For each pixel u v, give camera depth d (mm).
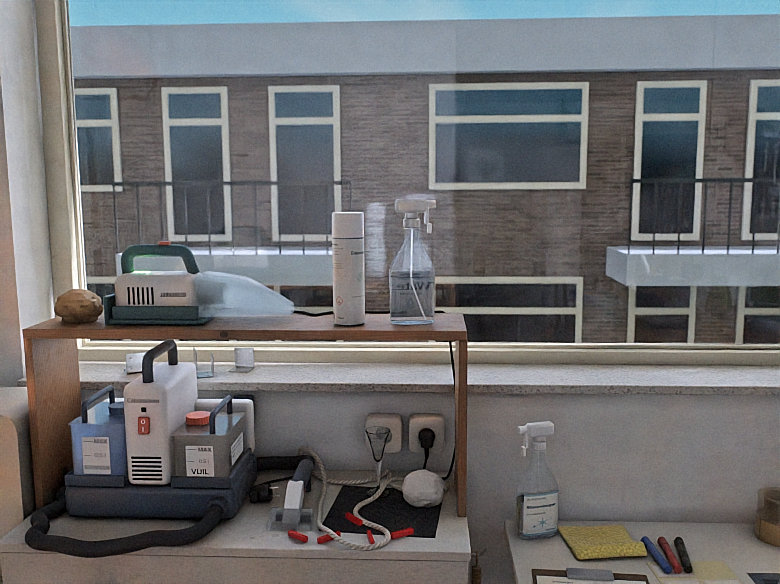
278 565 1438
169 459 1534
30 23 1862
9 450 1551
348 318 1545
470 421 1791
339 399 1800
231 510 1530
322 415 1808
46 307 1941
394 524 1526
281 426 1817
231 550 1434
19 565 1465
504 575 1841
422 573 1425
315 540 1462
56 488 1656
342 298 1541
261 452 1829
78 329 1539
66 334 1541
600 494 1800
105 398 1830
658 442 1775
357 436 1811
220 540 1464
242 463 1612
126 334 1534
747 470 1774
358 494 1675
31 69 1867
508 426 1788
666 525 1741
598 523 1753
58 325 1581
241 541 1459
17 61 1804
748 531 1709
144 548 1424
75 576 1462
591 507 1806
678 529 1720
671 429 1770
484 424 1791
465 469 1543
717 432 1765
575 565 1561
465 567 1419
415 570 1425
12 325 1816
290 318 1648
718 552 1612
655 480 1789
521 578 1511
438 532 1492
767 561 1573
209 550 1436
